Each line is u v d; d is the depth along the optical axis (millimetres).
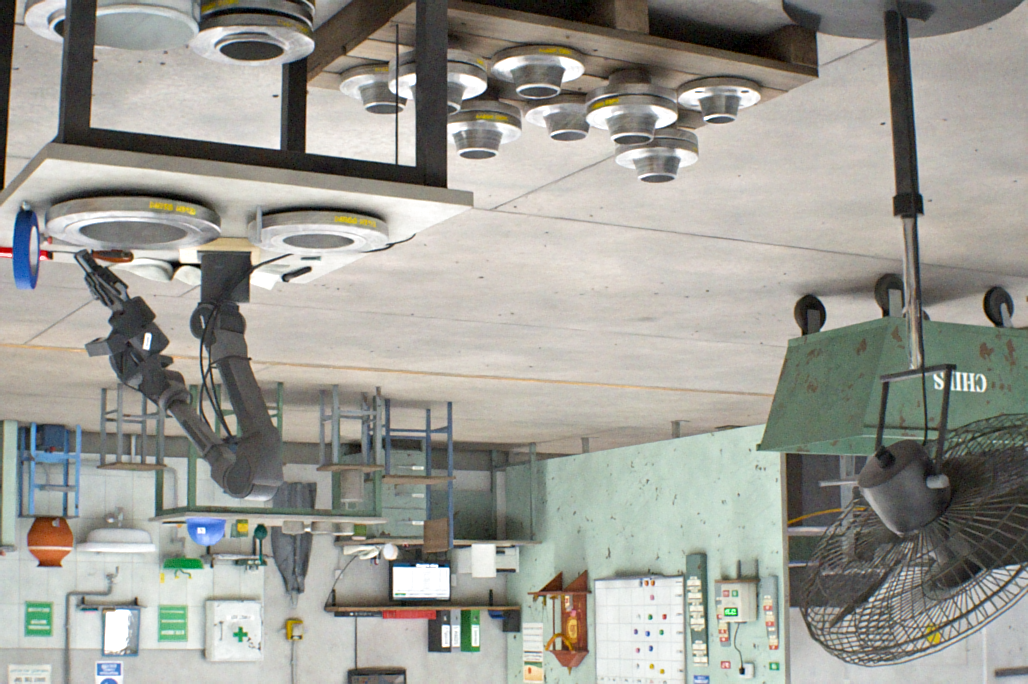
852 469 9933
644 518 11212
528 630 12454
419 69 2681
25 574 11040
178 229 2662
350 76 3404
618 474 11536
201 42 2994
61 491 10832
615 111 3414
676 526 10877
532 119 3709
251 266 2871
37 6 2800
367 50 3303
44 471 11216
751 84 3507
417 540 11729
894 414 6000
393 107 3501
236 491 2741
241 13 2944
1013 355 6350
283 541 11913
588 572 11780
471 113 3480
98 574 11289
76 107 2367
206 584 11657
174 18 2553
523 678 12465
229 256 2858
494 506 12786
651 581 11032
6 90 2925
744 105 3616
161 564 11520
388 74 3380
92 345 2888
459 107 3227
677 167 3763
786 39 3485
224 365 2811
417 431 9752
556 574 12162
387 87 3420
